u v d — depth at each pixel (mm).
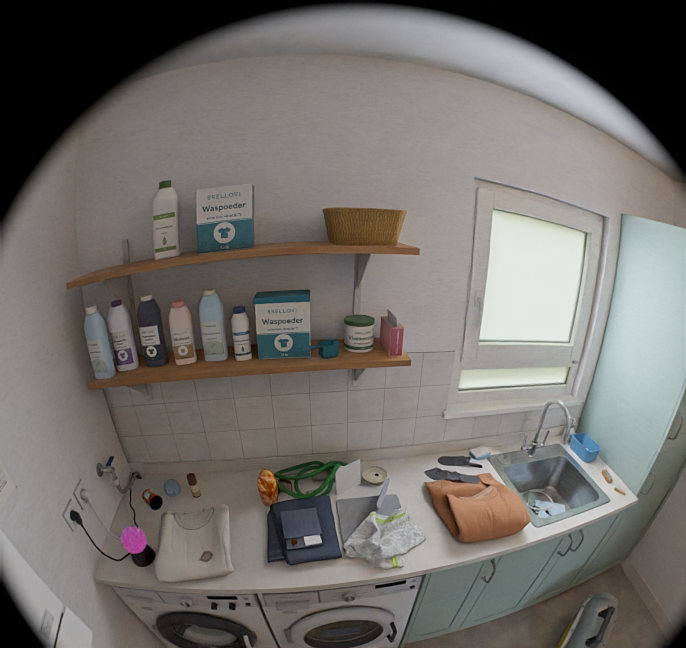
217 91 769
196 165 902
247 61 724
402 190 1079
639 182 1115
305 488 1439
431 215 1139
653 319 1167
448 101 909
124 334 992
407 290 1269
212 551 1081
